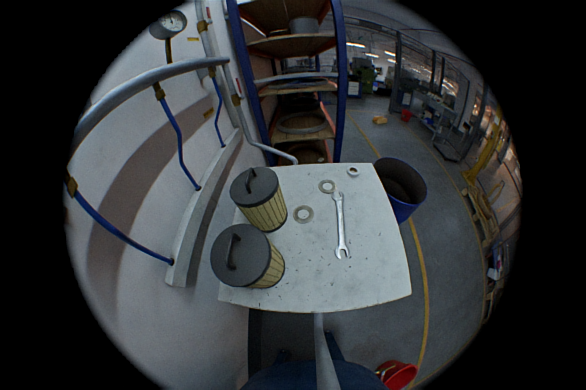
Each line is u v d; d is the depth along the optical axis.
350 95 3.512
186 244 0.294
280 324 0.762
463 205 0.985
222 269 0.189
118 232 0.089
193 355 0.168
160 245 0.234
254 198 0.264
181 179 0.323
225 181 0.573
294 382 0.144
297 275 0.298
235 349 0.383
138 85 0.064
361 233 0.336
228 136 0.573
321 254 0.320
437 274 0.707
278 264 0.255
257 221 0.320
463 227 0.836
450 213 0.994
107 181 0.094
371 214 0.362
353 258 0.302
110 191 0.104
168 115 0.172
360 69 3.285
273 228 0.361
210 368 0.183
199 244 0.385
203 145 0.412
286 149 1.570
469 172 1.135
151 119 0.181
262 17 0.365
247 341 0.511
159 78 0.102
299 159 1.534
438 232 0.927
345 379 0.132
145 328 0.089
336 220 0.368
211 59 0.214
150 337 0.084
